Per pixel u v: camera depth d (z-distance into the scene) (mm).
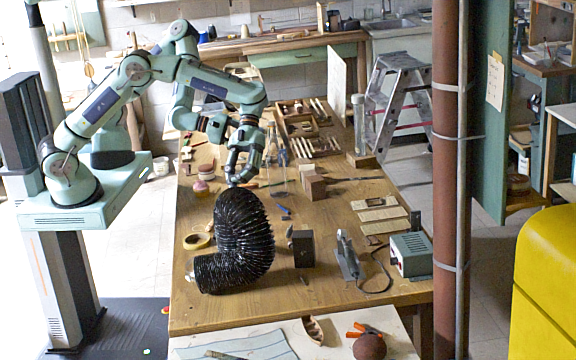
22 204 2249
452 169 1503
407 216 2184
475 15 1392
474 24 1392
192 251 2109
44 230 2222
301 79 5134
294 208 2319
